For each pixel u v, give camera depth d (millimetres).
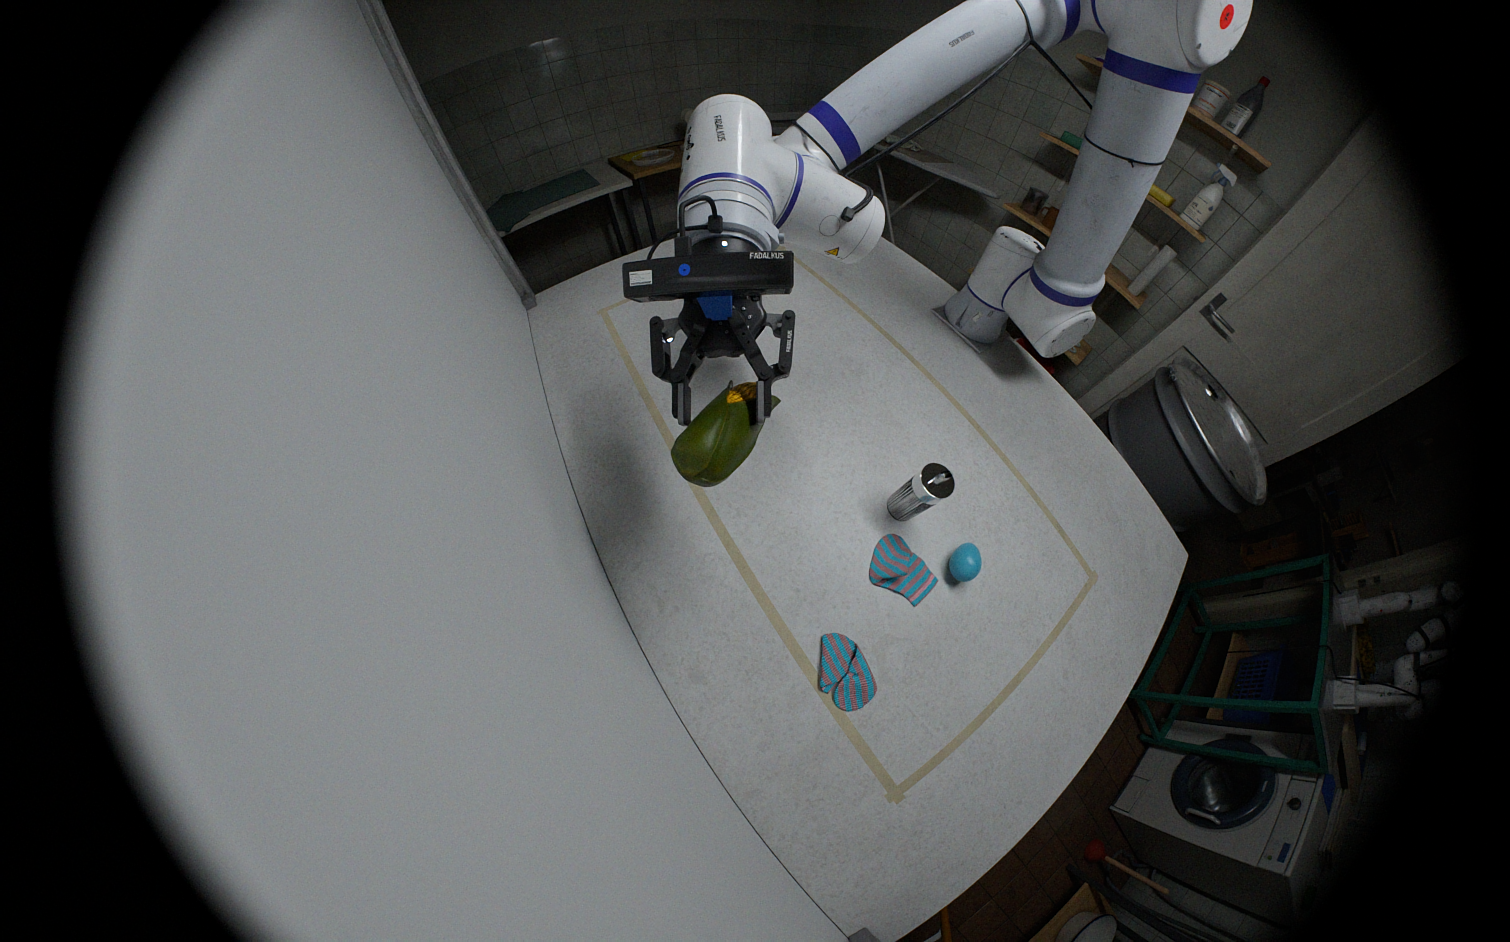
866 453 632
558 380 702
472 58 646
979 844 313
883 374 724
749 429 277
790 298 835
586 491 583
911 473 615
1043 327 544
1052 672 441
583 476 597
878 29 998
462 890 55
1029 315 567
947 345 782
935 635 484
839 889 295
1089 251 364
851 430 654
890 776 384
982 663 459
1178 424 621
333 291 137
